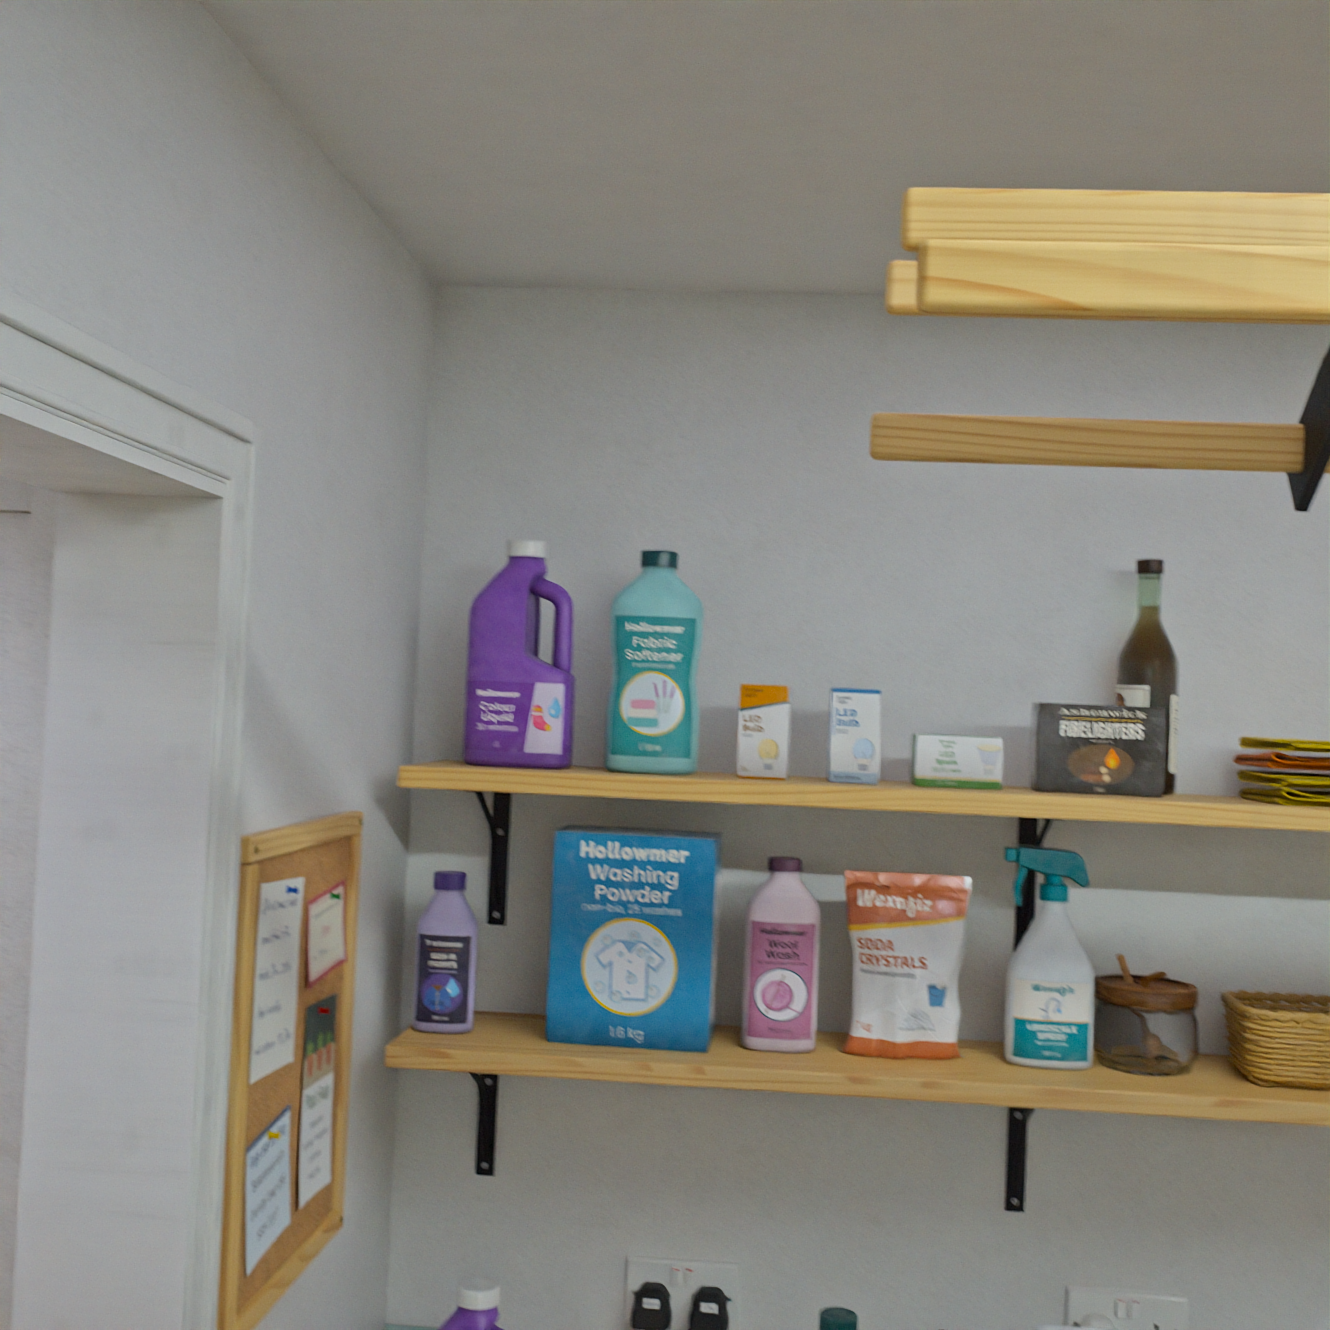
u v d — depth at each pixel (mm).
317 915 1580
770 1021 1807
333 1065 1655
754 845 1964
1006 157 1474
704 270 1899
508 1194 1973
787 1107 1949
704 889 1798
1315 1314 1890
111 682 1280
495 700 1836
